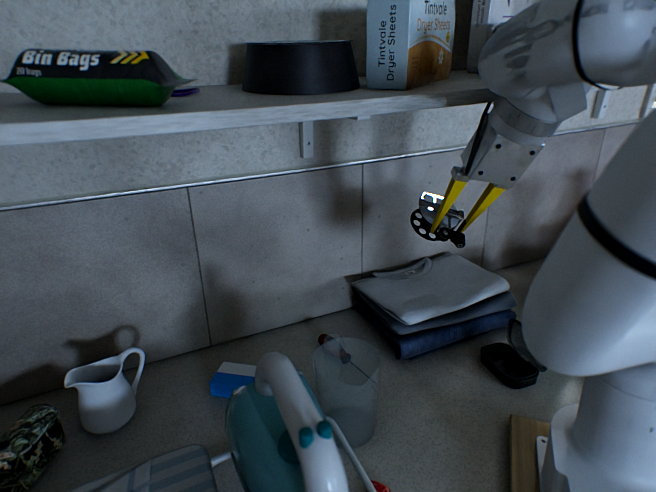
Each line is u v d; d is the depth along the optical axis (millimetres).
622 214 301
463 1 802
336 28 728
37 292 678
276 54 555
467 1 805
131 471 503
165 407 699
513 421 638
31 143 403
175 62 652
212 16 651
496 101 542
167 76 469
